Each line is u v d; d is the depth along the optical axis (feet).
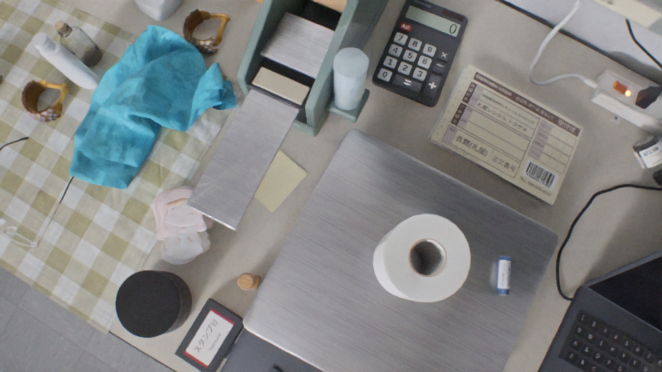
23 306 4.685
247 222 2.061
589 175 2.138
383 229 1.860
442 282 1.471
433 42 2.235
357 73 1.679
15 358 4.558
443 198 1.893
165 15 2.241
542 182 2.076
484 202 1.892
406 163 1.923
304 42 1.838
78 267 1.994
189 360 1.875
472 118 2.139
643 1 0.856
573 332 1.926
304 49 1.831
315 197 1.884
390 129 2.169
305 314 1.781
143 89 1.958
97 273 1.990
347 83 1.724
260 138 1.823
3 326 4.630
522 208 2.096
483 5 2.334
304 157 2.132
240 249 2.034
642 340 1.923
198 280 2.000
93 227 2.036
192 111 2.048
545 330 1.974
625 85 2.135
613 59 2.286
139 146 2.034
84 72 2.025
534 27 2.313
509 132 2.127
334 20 2.105
